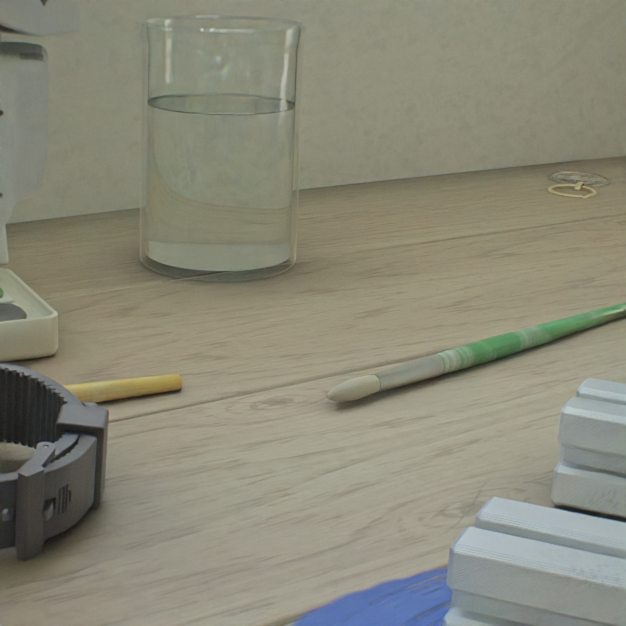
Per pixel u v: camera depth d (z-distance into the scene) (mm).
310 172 788
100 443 359
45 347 480
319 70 772
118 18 687
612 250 673
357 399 457
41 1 330
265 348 504
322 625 310
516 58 862
